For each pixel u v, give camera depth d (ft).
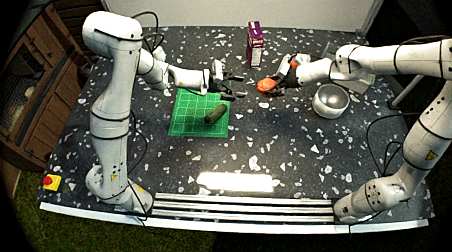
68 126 3.489
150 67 1.904
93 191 1.810
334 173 3.003
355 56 1.728
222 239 5.001
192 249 4.869
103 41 1.234
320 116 3.529
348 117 3.512
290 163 3.098
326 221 2.608
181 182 2.968
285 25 4.805
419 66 1.219
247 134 3.364
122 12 4.623
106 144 1.572
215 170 3.056
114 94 1.412
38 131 4.922
